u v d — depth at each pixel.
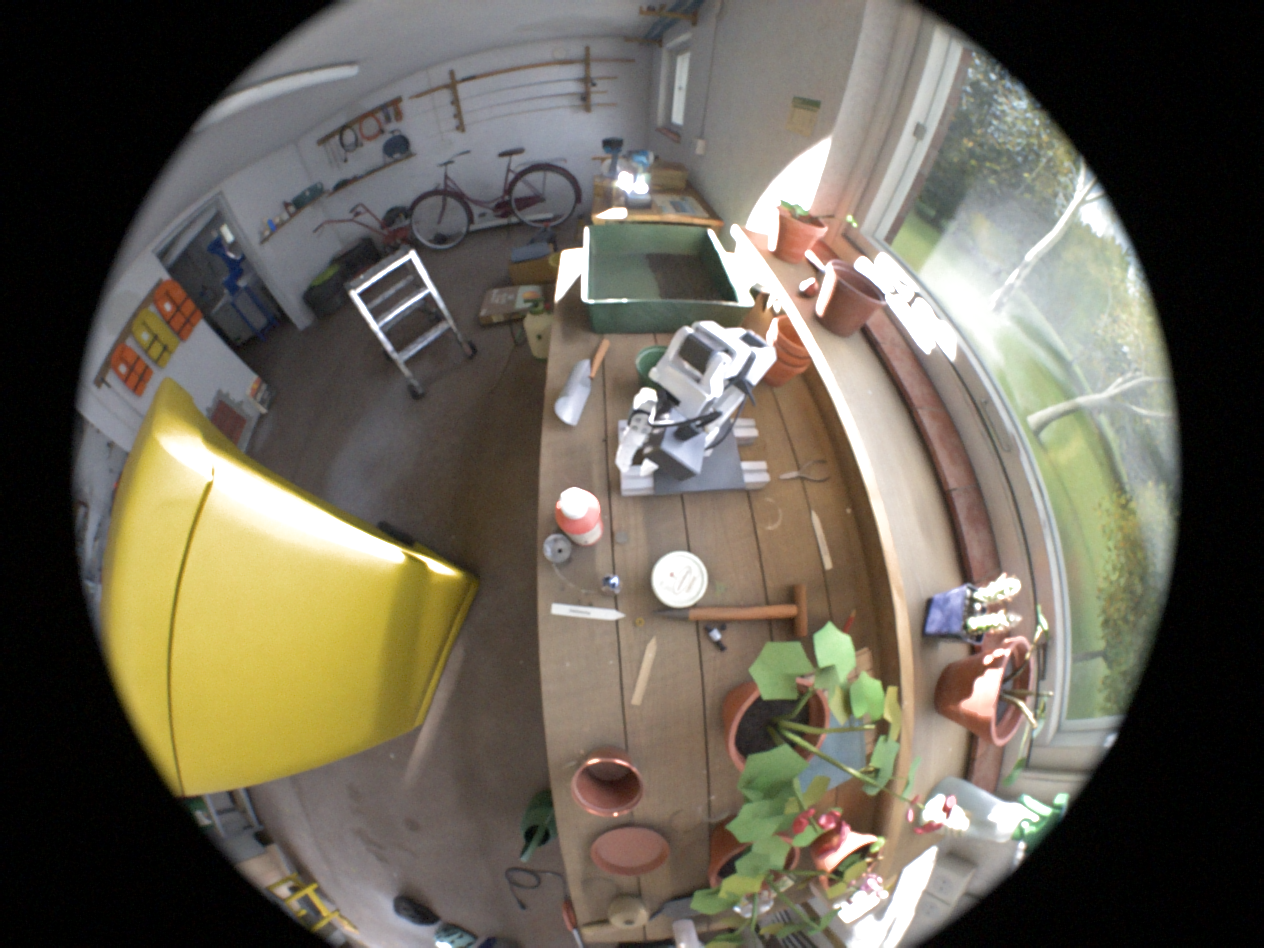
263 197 0.870
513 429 1.600
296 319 2.023
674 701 0.409
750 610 0.449
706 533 0.524
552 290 2.128
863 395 0.393
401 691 0.800
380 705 0.685
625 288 0.799
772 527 0.530
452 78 1.068
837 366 0.415
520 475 1.492
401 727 0.801
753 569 0.498
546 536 0.516
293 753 0.295
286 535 0.372
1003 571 0.245
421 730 0.951
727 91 0.594
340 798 0.640
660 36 0.782
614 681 0.422
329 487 1.424
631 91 1.553
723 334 0.265
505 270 2.285
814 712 0.308
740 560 0.505
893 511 0.316
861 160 0.353
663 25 0.592
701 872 0.250
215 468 0.219
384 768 0.817
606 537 0.518
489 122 1.665
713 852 0.235
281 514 0.358
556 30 0.742
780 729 0.297
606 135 2.011
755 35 0.275
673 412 0.239
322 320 2.190
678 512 0.539
